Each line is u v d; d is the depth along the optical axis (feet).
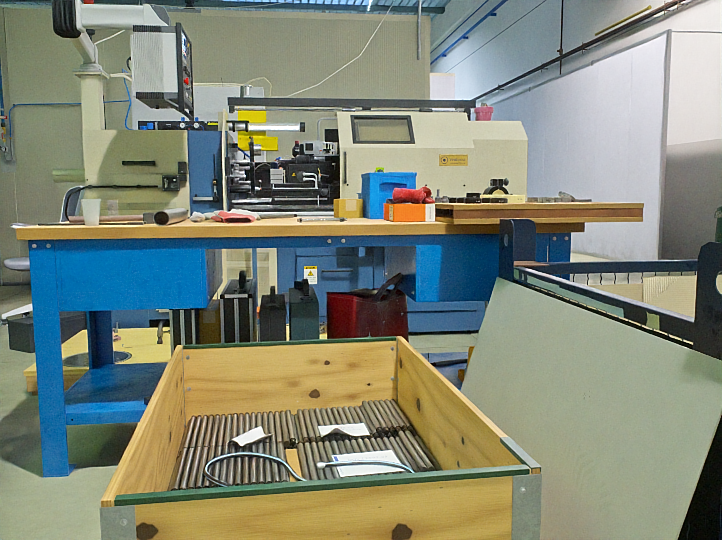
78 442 8.831
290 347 7.613
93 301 7.582
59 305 7.541
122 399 8.244
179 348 7.294
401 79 25.189
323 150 16.197
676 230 31.724
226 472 5.970
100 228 7.455
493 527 4.073
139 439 4.595
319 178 14.918
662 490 3.909
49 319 7.539
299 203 14.735
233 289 8.464
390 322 9.144
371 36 24.869
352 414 7.509
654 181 28.506
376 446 6.535
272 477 5.892
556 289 5.988
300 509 3.860
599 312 5.263
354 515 3.918
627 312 4.776
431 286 8.053
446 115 14.941
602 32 37.602
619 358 4.728
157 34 11.845
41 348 7.565
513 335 6.651
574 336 5.446
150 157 14.054
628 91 30.459
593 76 33.779
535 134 41.492
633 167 30.163
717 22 28.491
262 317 8.158
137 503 3.699
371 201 9.220
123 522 3.675
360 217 9.647
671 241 32.146
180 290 7.689
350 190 14.269
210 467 6.057
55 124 23.857
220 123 14.852
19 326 13.939
